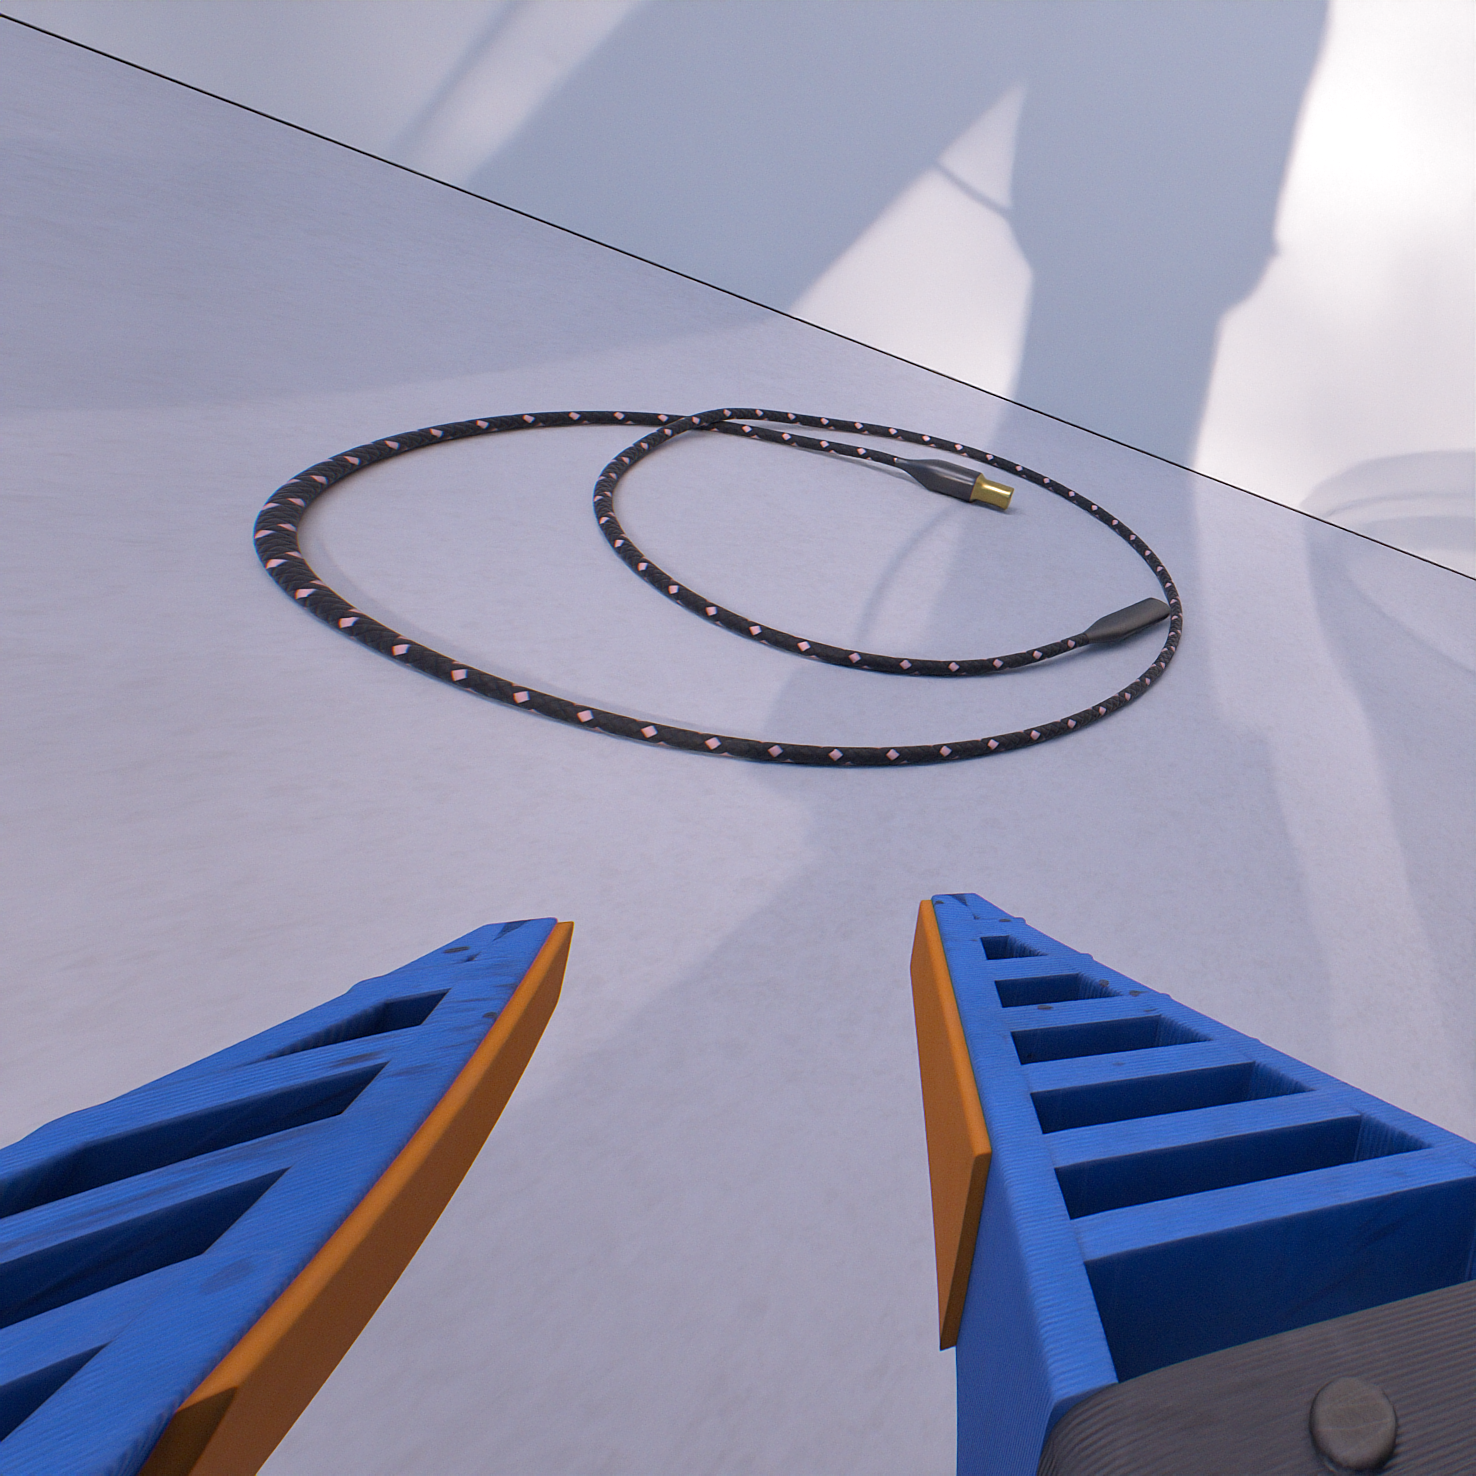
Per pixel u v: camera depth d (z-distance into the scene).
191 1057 0.198
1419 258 0.556
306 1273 0.061
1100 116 0.530
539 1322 0.178
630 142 0.532
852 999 0.236
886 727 0.316
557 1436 0.170
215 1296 0.060
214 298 0.388
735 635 0.326
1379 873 0.346
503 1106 0.083
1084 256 0.554
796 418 0.454
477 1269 0.181
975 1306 0.069
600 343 0.456
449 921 0.222
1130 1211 0.066
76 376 0.336
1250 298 0.563
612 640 0.304
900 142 0.533
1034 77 0.523
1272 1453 0.052
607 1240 0.186
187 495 0.305
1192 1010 0.091
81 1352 0.059
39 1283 0.065
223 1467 0.061
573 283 0.496
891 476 0.453
